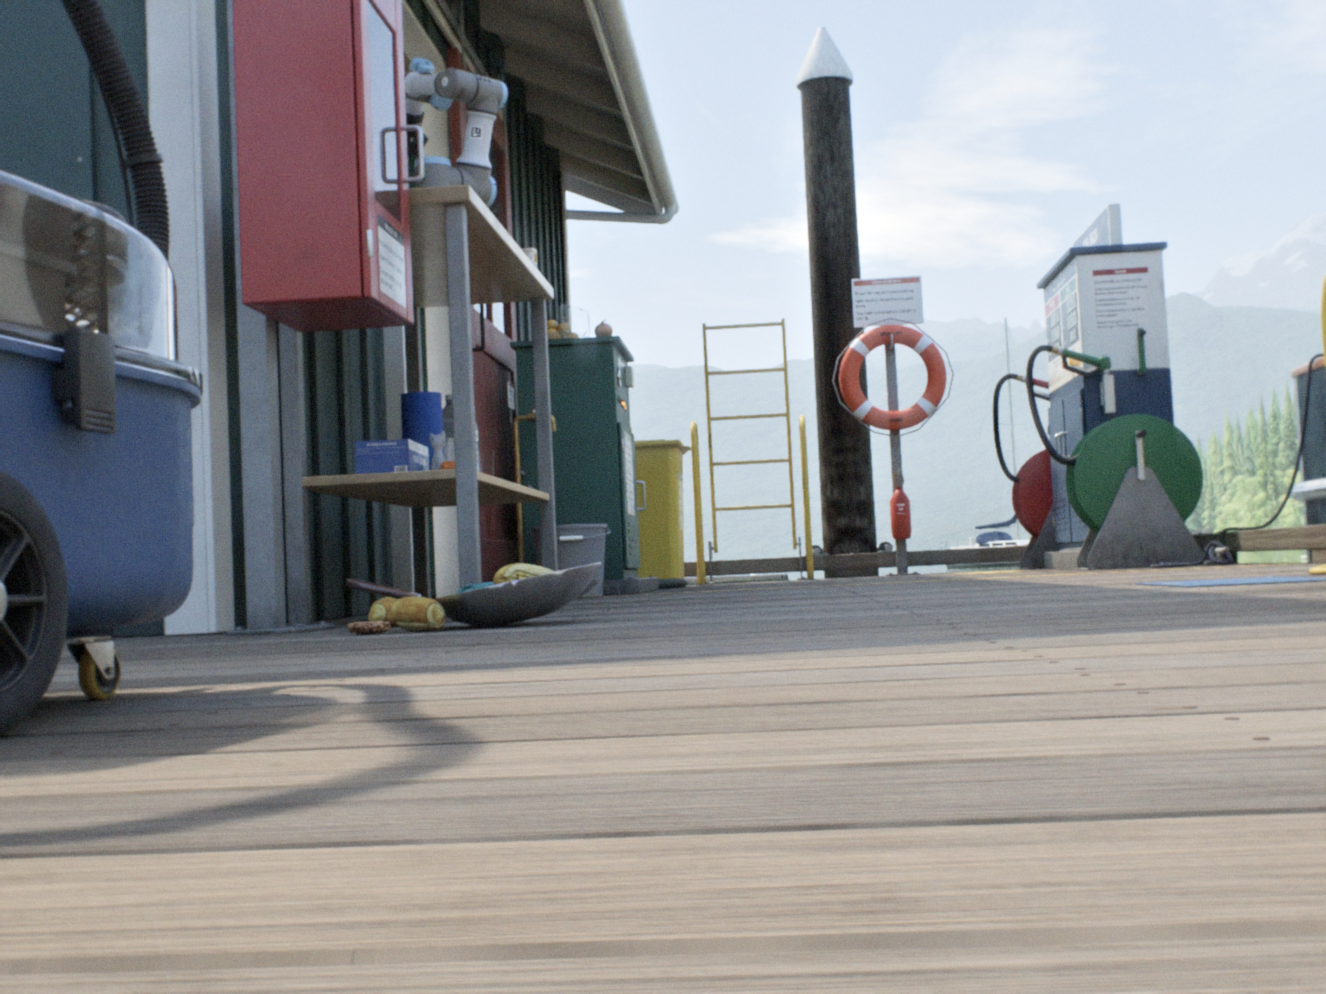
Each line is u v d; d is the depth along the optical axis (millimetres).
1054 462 7932
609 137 7670
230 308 3340
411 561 4543
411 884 415
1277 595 2368
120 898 415
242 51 2858
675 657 1456
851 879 394
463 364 3193
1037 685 953
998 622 1884
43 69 3169
